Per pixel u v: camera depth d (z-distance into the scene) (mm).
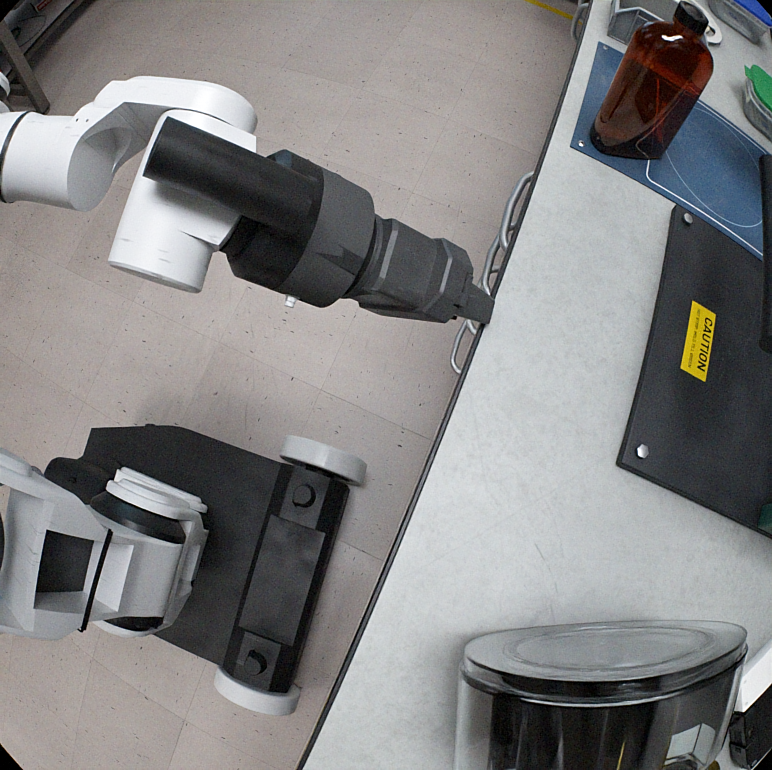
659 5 531
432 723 373
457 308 381
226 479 1132
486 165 1542
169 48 1658
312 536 1089
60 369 1348
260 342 1385
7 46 1136
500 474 423
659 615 397
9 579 410
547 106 1618
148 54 1653
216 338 1384
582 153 502
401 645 388
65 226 1459
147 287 1413
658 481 415
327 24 1686
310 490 1056
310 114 1570
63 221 1464
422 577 402
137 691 1149
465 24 1710
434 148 1550
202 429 1325
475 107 1599
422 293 378
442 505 415
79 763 1053
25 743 1038
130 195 287
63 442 1299
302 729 1155
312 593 1069
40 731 1064
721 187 504
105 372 1351
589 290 464
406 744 368
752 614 394
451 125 1576
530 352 448
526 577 404
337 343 1391
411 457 1328
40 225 1460
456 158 1544
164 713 1140
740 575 405
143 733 1117
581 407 438
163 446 1143
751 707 334
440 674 384
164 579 632
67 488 928
